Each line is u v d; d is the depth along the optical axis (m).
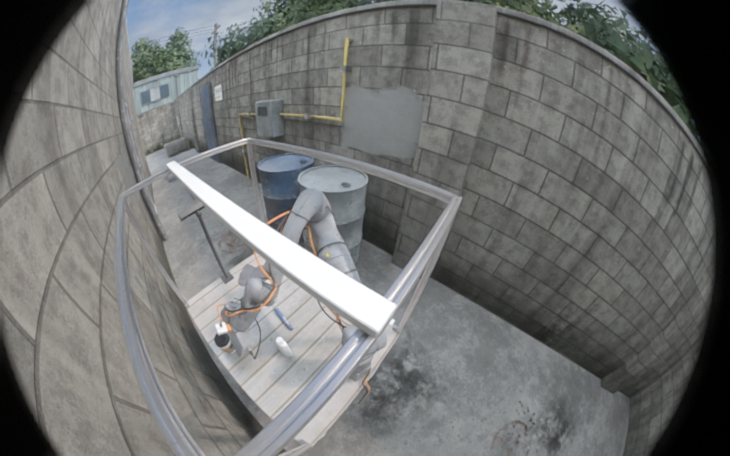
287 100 2.102
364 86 1.479
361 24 1.109
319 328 0.825
